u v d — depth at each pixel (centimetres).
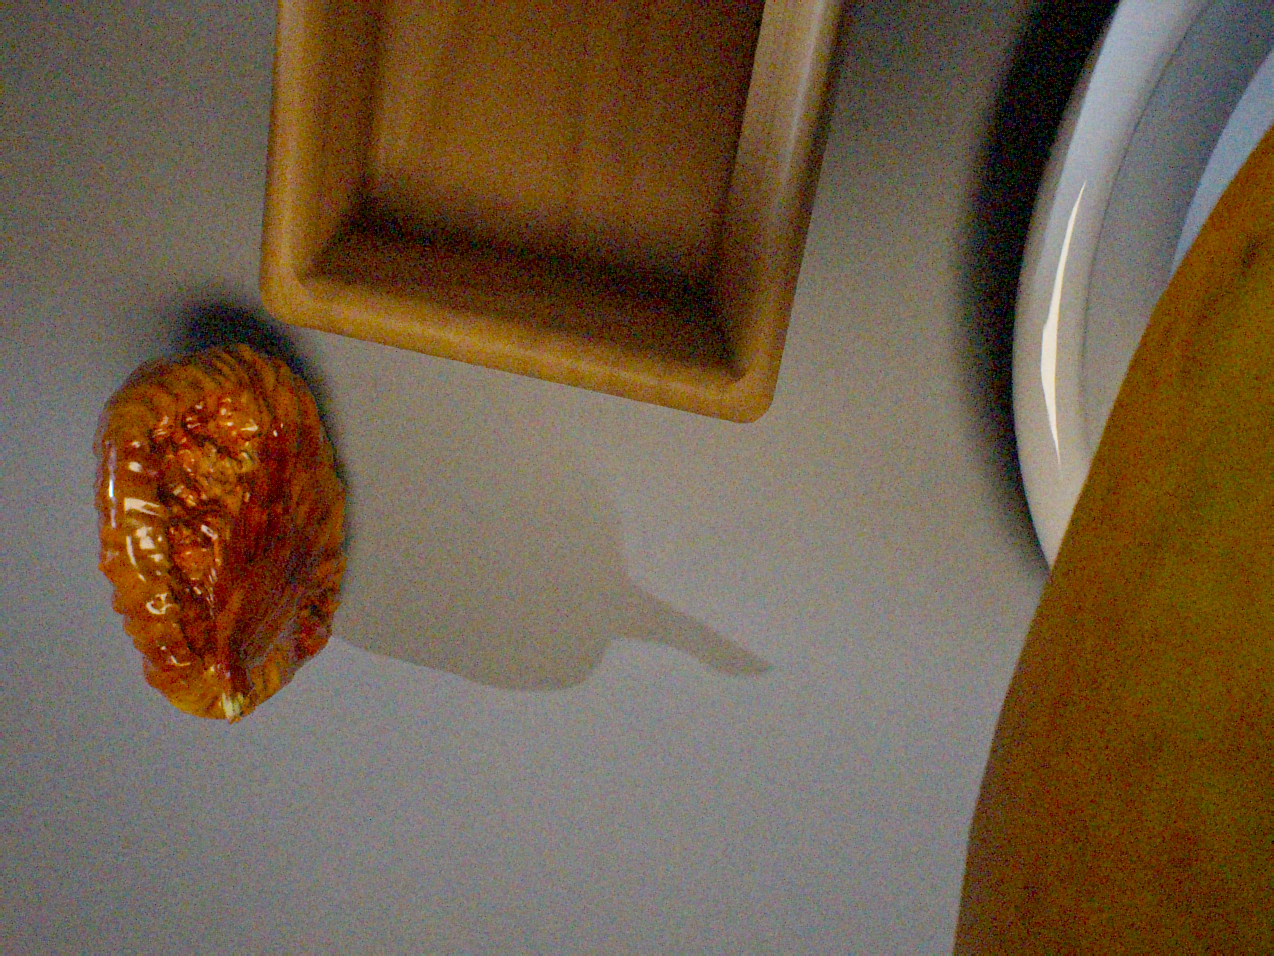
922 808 21.3
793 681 20.3
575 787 20.8
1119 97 15.5
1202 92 16.8
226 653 14.8
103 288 17.7
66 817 20.5
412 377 18.3
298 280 13.3
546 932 21.8
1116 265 17.4
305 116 12.8
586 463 18.9
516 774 20.7
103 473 14.6
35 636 19.4
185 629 15.3
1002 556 19.8
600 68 16.4
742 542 19.5
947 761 21.0
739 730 20.6
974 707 20.7
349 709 20.1
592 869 21.4
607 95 16.6
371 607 19.5
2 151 17.0
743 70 16.5
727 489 19.2
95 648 19.5
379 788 20.6
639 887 21.5
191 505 15.5
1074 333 16.6
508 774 20.7
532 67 16.4
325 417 18.4
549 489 19.0
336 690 20.0
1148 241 17.5
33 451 18.4
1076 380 16.9
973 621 20.2
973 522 19.6
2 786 20.2
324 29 12.7
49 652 19.5
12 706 19.8
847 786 21.1
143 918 21.2
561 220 17.1
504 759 20.6
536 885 21.4
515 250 17.2
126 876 20.9
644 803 21.0
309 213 13.3
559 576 19.5
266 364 16.5
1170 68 16.1
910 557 19.7
